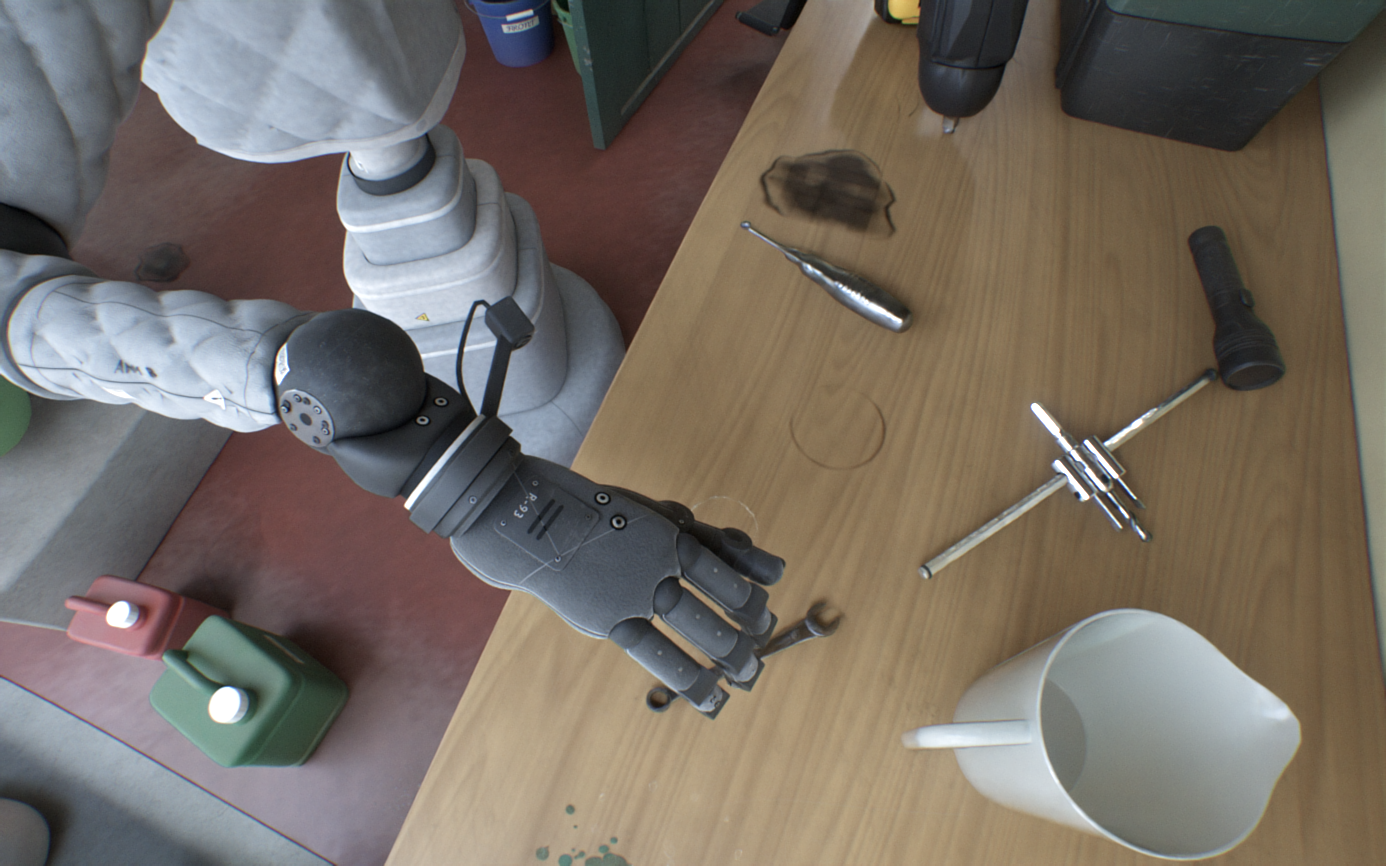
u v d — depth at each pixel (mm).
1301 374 539
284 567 1424
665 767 428
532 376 1279
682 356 567
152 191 2001
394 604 1382
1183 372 544
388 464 299
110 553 1334
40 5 369
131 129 2154
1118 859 389
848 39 759
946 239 615
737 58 2140
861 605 471
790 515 503
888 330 572
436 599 1385
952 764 420
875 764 423
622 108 1964
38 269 342
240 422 313
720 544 354
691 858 402
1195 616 453
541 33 2088
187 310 313
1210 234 575
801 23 775
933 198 639
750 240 621
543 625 473
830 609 470
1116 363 550
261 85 633
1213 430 518
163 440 1387
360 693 1300
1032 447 519
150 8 419
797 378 554
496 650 466
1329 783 403
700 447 530
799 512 503
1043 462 513
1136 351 555
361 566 1421
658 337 577
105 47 393
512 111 2062
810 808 413
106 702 1299
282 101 652
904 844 400
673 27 2052
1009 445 520
